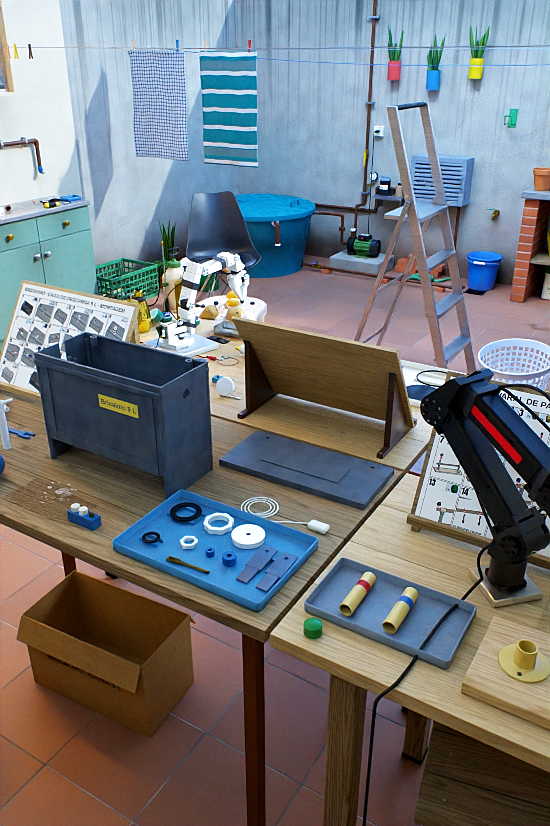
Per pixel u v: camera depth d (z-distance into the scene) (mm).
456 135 5511
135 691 1831
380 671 1116
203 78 4724
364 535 1431
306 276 5970
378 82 5665
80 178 5053
